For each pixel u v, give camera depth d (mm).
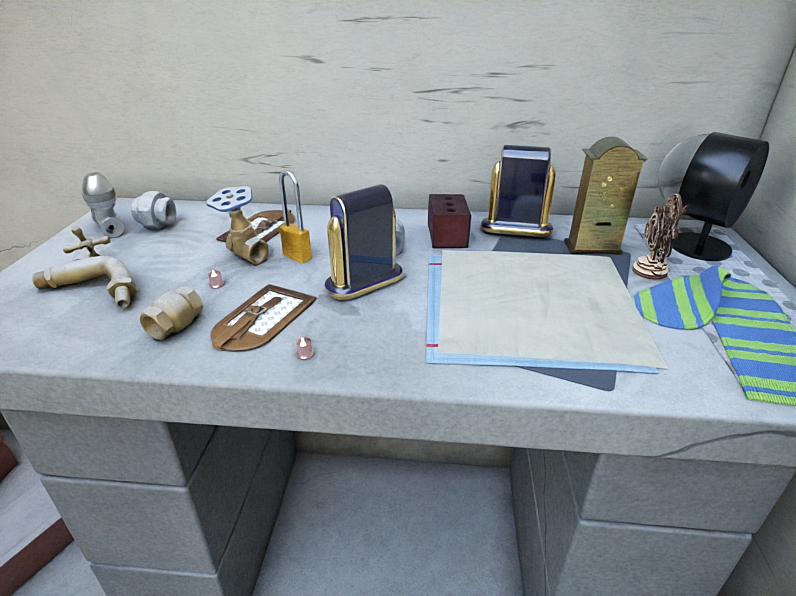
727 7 649
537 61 702
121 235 745
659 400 466
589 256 687
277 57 730
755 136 728
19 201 895
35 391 512
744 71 686
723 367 504
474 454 1134
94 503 679
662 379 489
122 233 750
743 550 607
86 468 639
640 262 649
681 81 699
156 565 750
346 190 828
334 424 498
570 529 641
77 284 631
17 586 926
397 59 717
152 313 518
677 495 566
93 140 822
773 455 466
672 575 646
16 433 614
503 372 497
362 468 1151
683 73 694
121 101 784
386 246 604
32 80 780
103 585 797
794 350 519
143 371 497
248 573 890
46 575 950
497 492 1100
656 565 638
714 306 563
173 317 528
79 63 760
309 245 674
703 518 583
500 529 1028
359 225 566
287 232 665
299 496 1091
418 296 610
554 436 479
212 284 622
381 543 1003
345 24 699
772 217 687
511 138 760
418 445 1135
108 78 768
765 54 673
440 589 930
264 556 981
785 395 467
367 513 1057
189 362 509
